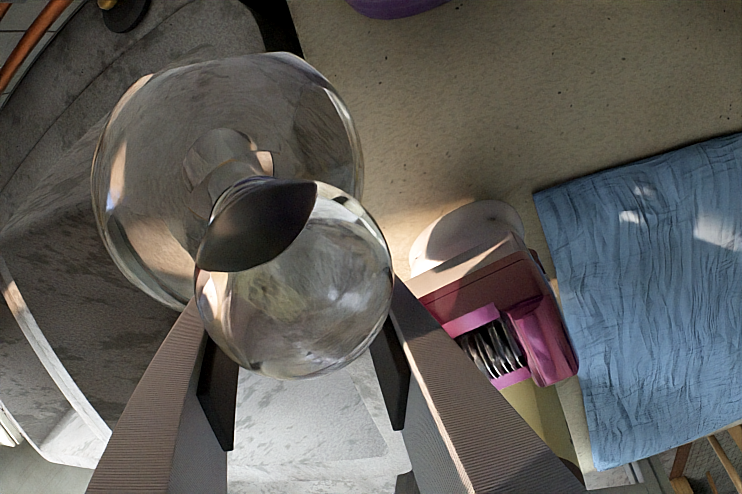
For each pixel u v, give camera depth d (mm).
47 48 163
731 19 141
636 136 187
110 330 444
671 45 158
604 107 181
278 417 459
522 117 188
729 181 180
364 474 379
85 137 214
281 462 386
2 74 121
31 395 539
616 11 153
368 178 209
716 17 143
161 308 560
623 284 223
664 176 187
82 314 396
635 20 154
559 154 197
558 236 204
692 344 246
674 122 180
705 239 207
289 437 421
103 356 422
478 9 160
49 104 189
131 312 492
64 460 506
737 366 250
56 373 357
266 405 489
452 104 187
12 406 478
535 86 179
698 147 180
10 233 278
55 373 358
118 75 187
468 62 175
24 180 222
